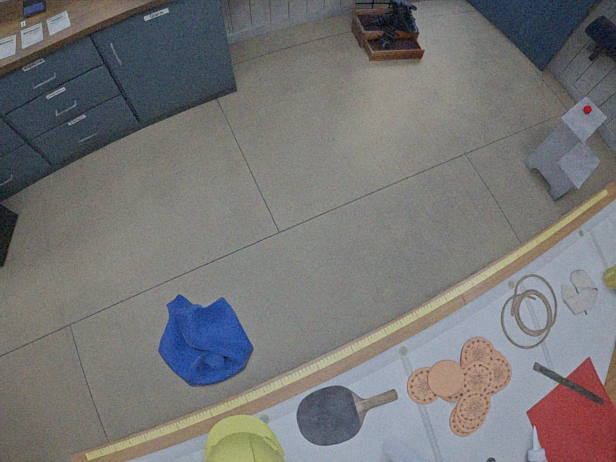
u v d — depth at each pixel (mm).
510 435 811
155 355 1615
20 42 1215
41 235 1797
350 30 2391
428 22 2482
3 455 1385
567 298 943
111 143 2010
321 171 1969
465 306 935
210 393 1568
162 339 1557
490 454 795
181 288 1731
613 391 845
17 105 1373
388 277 1780
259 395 847
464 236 1867
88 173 1937
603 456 782
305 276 1771
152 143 2011
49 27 1244
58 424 1458
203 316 1622
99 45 1365
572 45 2101
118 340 1629
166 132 2038
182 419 818
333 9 2371
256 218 1866
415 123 2108
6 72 1196
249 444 704
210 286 1740
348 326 1694
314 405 833
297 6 2231
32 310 1649
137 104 1823
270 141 2027
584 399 837
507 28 2437
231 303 1715
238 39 2292
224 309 1658
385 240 1846
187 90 1921
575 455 783
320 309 1718
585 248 1005
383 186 1950
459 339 904
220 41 1707
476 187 1974
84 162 1963
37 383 1520
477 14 2589
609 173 2079
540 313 930
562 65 2266
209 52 1743
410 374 873
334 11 2394
